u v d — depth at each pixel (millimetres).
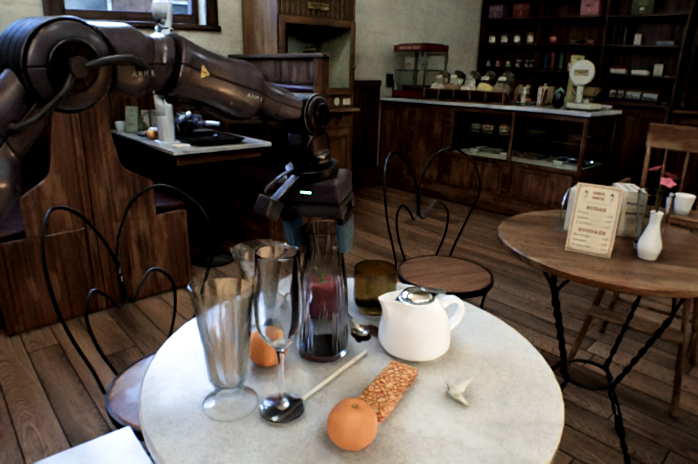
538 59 5364
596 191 1159
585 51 5127
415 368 694
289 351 754
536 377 700
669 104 4536
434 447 567
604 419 1690
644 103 4664
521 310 2487
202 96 465
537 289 2730
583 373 1964
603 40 4745
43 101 344
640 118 4611
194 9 3562
